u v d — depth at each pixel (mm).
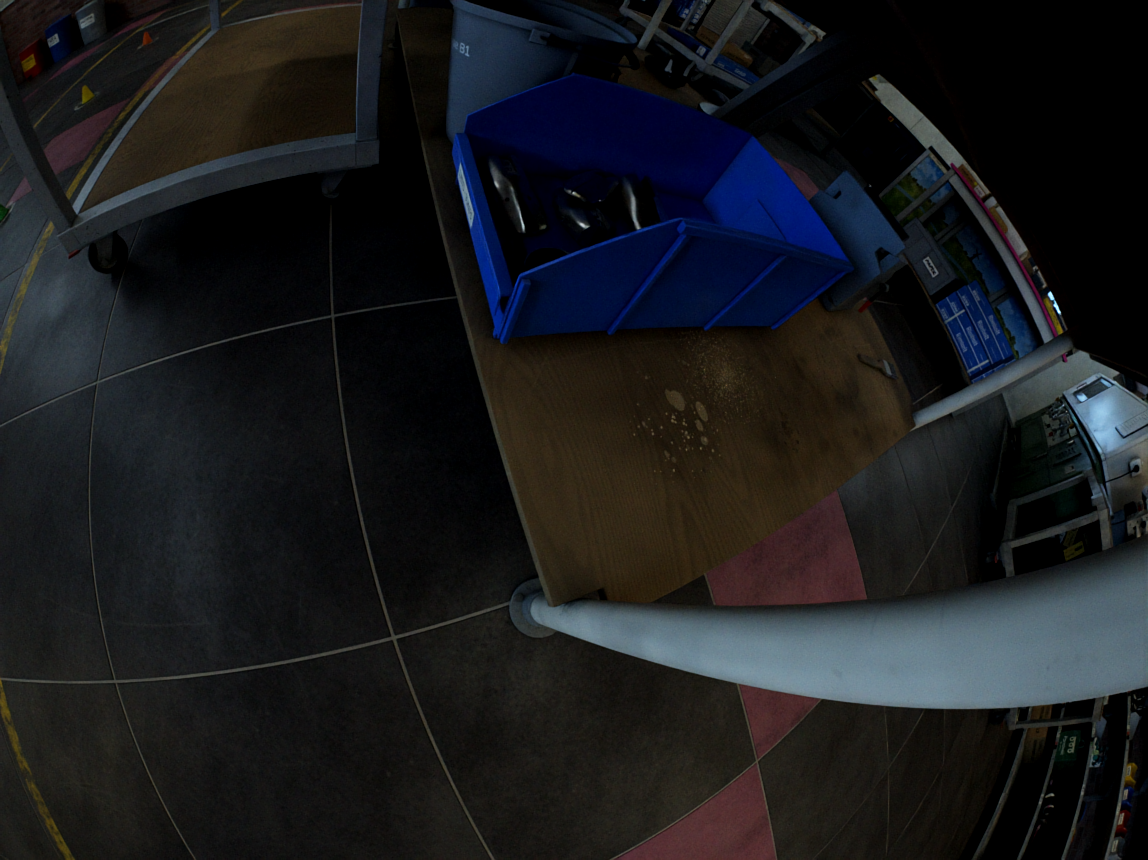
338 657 415
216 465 434
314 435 502
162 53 654
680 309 472
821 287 498
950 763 688
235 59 486
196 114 398
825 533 756
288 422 493
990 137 264
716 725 531
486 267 380
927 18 138
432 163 513
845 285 696
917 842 516
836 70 399
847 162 2907
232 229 551
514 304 362
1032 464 1368
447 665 458
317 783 333
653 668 539
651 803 451
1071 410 1371
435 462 548
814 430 576
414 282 637
